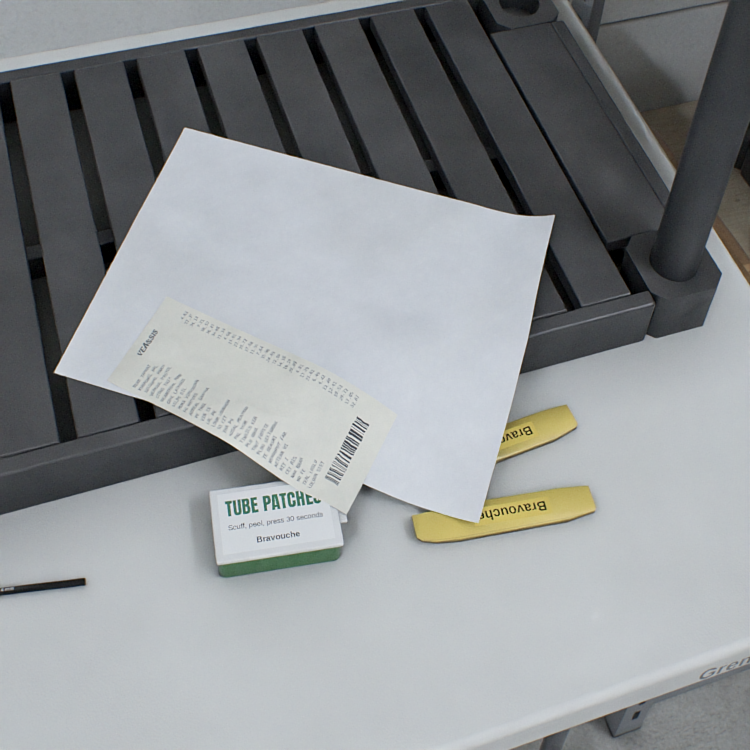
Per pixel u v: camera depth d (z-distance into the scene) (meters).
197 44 0.894
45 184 0.797
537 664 0.653
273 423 0.694
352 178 0.818
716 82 0.672
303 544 0.665
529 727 0.636
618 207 0.818
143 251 0.765
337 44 0.904
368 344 0.728
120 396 0.698
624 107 0.937
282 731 0.622
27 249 0.775
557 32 0.930
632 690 0.652
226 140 0.832
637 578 0.688
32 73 0.863
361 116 0.857
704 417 0.761
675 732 1.420
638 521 0.711
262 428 0.692
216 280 0.754
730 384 0.778
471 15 0.936
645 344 0.794
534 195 0.820
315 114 0.855
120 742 0.613
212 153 0.824
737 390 0.775
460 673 0.647
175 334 0.726
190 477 0.710
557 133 0.859
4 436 0.676
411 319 0.744
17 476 0.666
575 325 0.753
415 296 0.756
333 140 0.840
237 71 0.878
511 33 0.925
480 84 0.886
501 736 0.632
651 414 0.759
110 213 0.785
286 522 0.673
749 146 1.205
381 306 0.750
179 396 0.699
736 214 1.189
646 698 0.681
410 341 0.732
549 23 0.936
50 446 0.674
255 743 0.617
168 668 0.638
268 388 0.706
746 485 0.732
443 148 0.842
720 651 0.665
